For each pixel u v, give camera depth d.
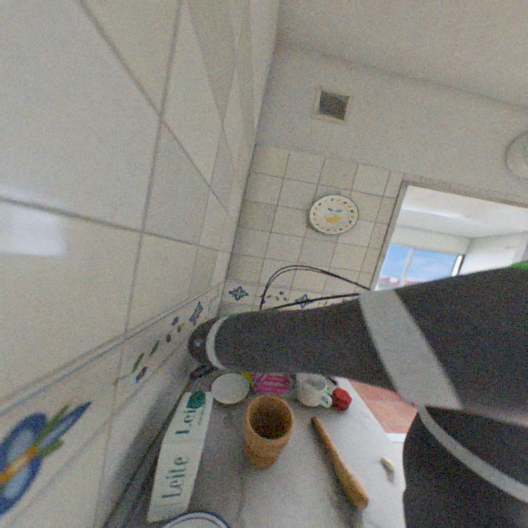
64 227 0.101
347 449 0.395
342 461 0.347
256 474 0.326
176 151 0.187
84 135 0.100
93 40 0.094
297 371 0.162
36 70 0.076
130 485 0.258
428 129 0.681
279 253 0.686
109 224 0.129
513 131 0.709
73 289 0.114
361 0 0.489
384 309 0.120
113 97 0.110
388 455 0.395
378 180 0.683
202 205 0.289
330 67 0.627
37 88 0.078
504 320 0.081
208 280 0.436
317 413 0.482
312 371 0.152
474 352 0.083
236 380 0.561
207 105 0.228
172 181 0.192
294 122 0.640
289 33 0.580
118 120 0.117
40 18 0.074
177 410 0.288
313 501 0.299
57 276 0.103
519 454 0.178
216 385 0.523
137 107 0.129
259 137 0.636
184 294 0.302
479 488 0.188
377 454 0.393
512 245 2.151
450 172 0.709
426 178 0.697
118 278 0.149
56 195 0.093
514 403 0.076
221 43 0.227
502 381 0.077
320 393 0.493
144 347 0.215
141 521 0.252
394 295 0.129
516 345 0.075
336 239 0.697
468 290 0.099
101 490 0.197
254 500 0.291
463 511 0.175
